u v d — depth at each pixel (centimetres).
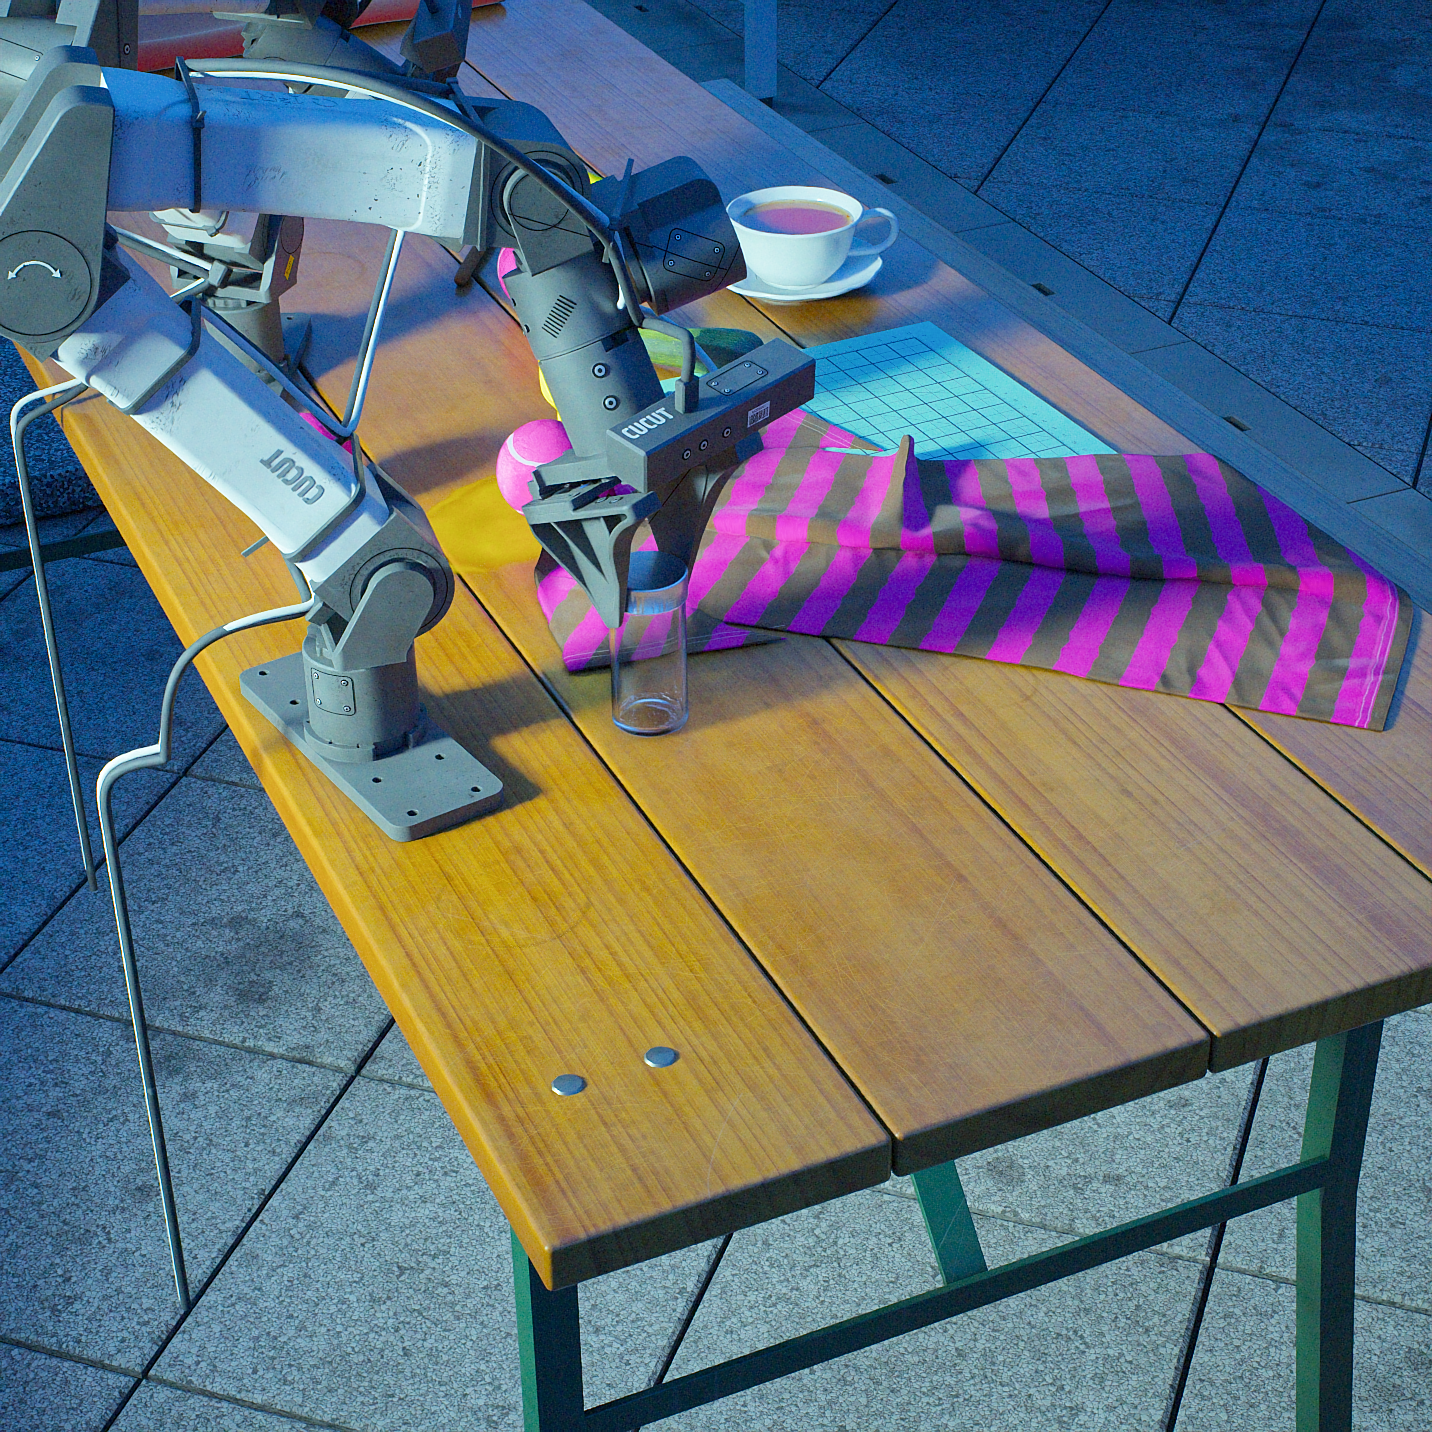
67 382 190.5
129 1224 229.0
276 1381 213.4
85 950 262.2
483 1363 214.8
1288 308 391.7
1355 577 164.0
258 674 156.0
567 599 164.6
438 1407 210.8
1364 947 134.2
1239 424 360.5
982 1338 216.5
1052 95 472.0
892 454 180.1
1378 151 446.4
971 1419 209.1
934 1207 164.4
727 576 166.9
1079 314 390.7
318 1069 246.4
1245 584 164.8
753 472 178.4
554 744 151.1
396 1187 232.6
